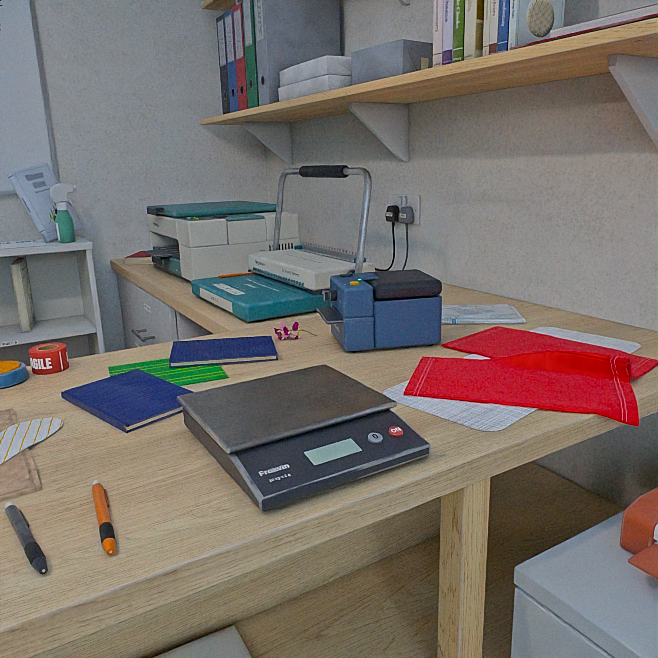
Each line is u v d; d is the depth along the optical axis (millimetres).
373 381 955
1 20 1984
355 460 656
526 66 1078
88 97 2177
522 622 759
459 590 759
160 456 726
